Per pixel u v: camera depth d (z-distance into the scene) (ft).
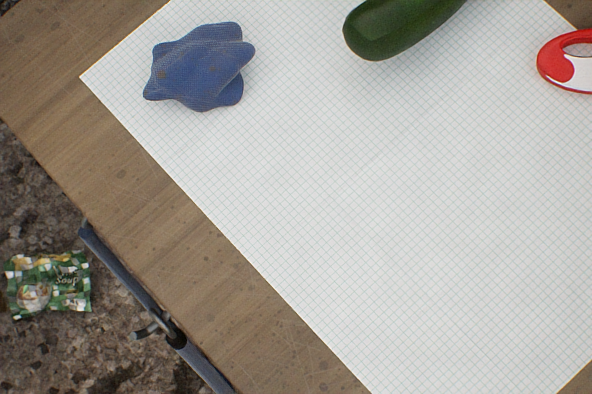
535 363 2.705
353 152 2.924
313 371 2.762
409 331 2.764
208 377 3.987
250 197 2.918
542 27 2.974
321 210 2.885
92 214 2.954
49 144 3.031
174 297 2.859
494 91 2.933
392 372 2.738
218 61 2.936
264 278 2.848
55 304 6.151
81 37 3.121
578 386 2.677
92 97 3.059
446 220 2.840
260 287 2.842
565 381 2.683
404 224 2.850
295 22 3.058
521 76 2.937
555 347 2.711
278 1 3.084
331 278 2.828
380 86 2.972
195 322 2.833
